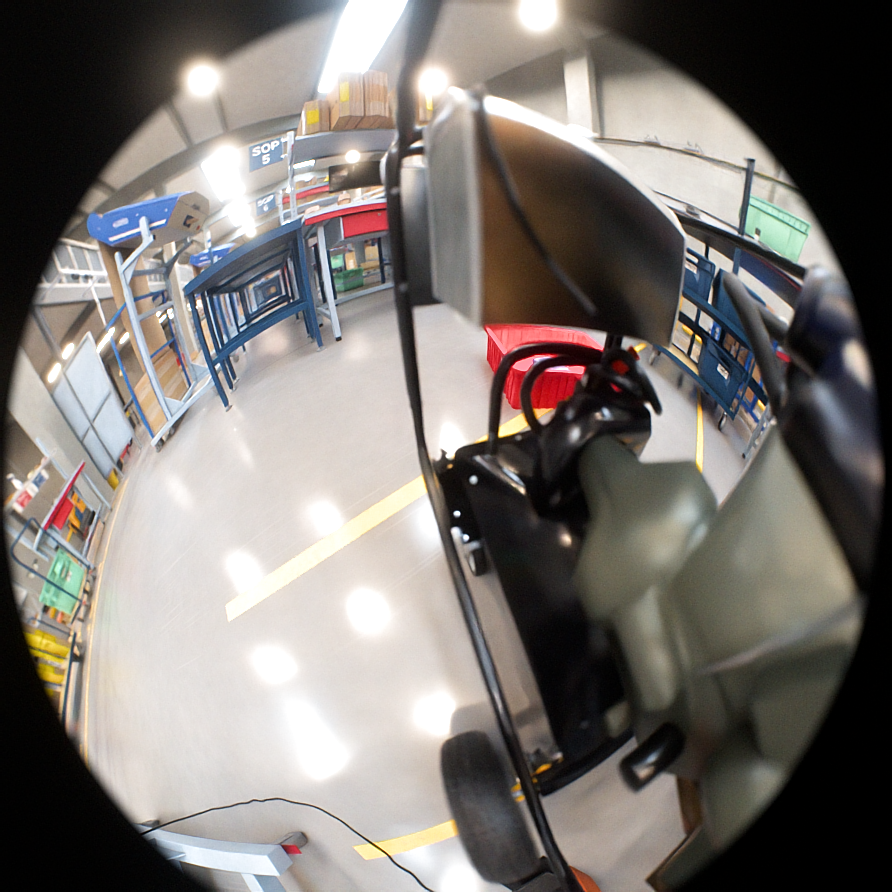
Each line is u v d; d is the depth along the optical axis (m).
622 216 0.095
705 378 0.794
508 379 0.813
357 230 0.926
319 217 0.707
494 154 0.063
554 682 0.221
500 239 0.132
